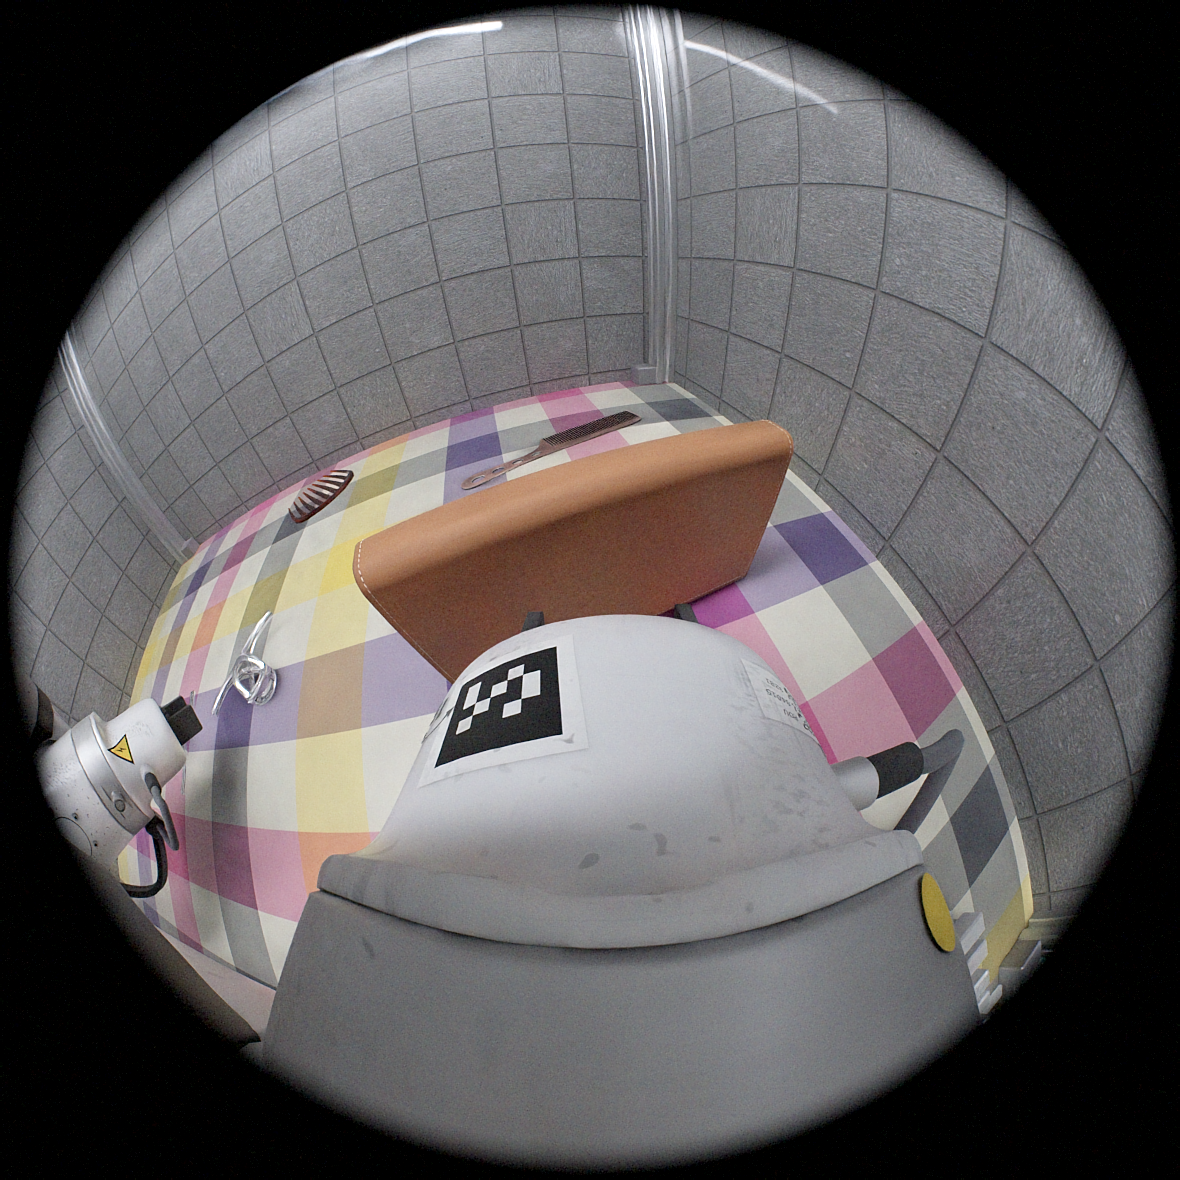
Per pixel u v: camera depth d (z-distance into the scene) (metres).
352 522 0.286
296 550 0.272
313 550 0.267
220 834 0.096
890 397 0.150
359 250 0.187
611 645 0.050
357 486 0.330
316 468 0.378
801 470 0.273
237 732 0.150
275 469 0.343
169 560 0.280
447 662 0.143
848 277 0.125
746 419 0.323
